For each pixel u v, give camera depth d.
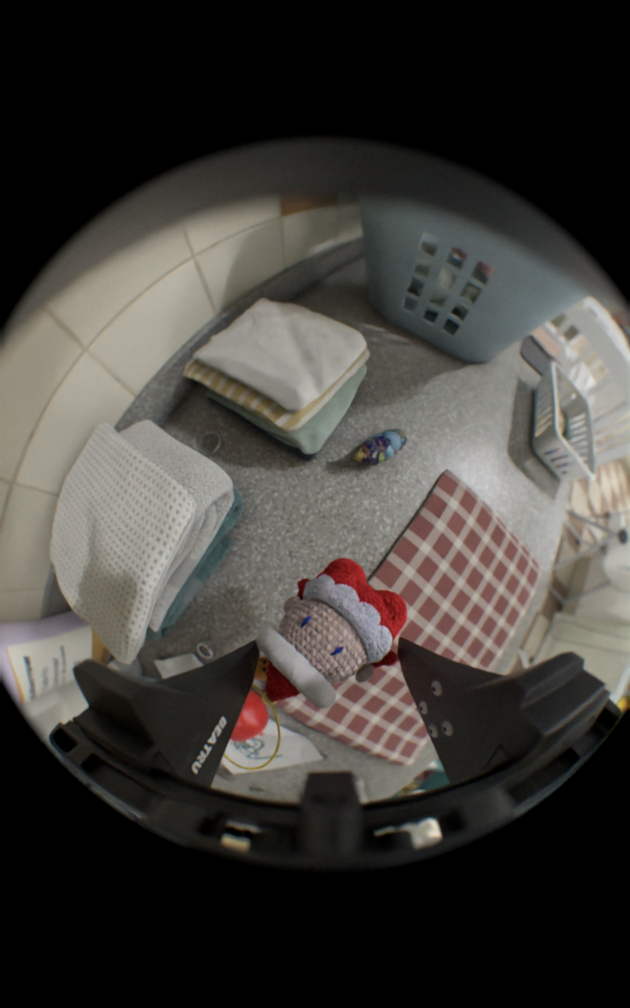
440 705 0.059
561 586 1.111
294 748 0.196
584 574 1.011
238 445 0.261
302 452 0.245
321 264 0.287
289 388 0.180
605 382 0.332
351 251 0.308
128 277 0.101
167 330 0.188
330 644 0.087
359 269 0.340
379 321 0.305
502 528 0.244
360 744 0.184
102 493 0.137
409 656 0.087
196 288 0.176
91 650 0.162
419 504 0.255
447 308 0.219
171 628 0.221
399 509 0.253
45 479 0.134
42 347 0.070
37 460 0.117
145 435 0.175
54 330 0.072
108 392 0.169
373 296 0.284
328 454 0.261
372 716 0.202
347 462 0.260
